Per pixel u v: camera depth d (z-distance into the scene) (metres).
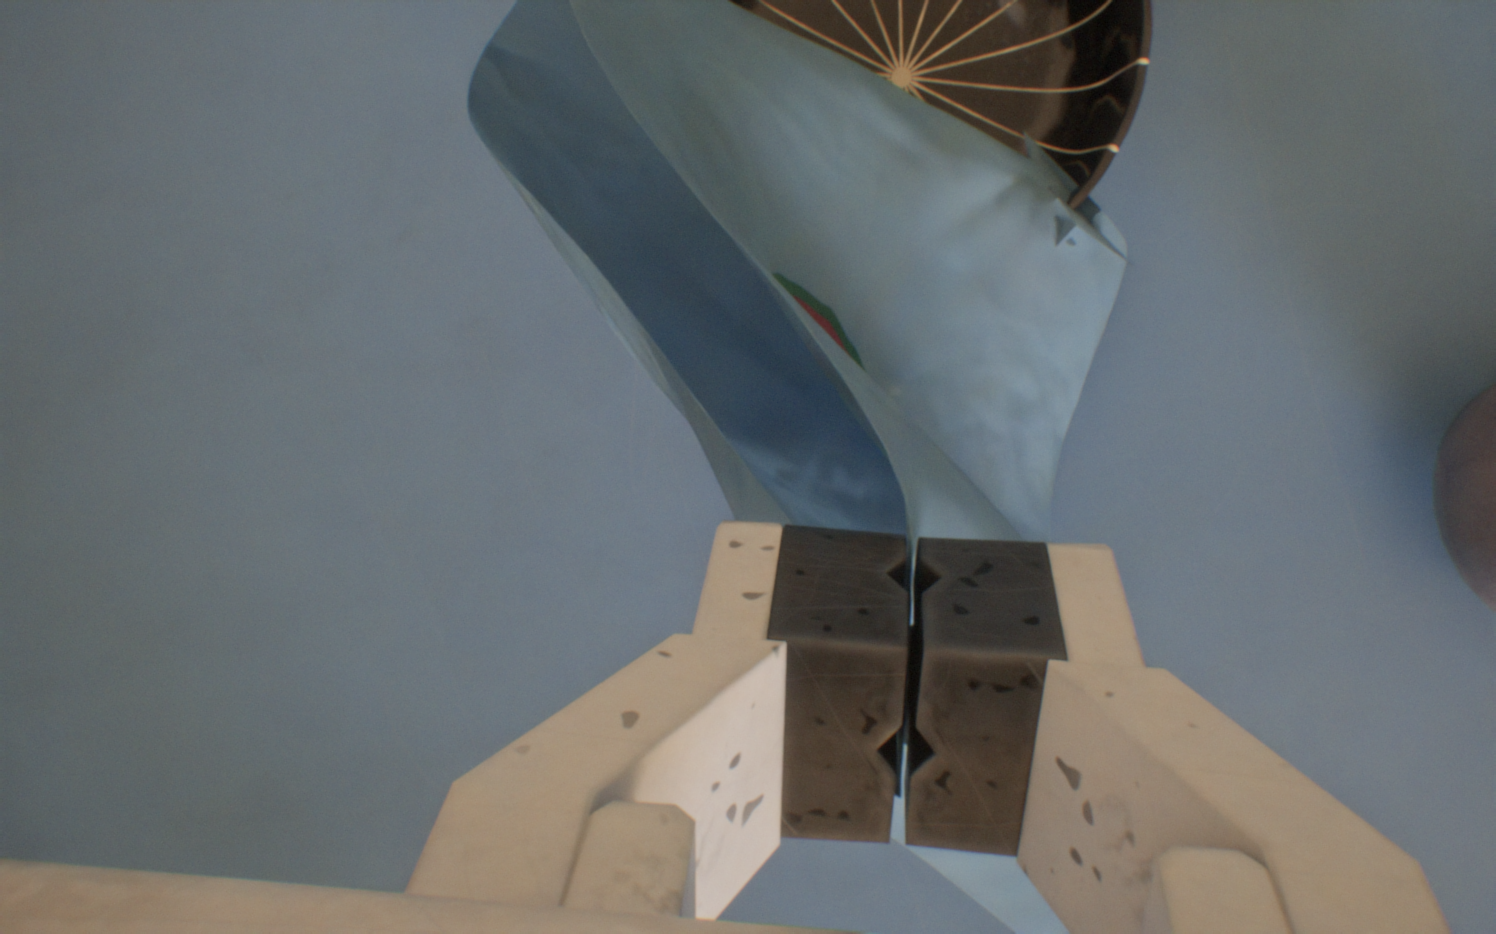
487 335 0.336
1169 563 0.308
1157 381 0.307
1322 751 0.303
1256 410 0.303
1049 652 0.083
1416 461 0.297
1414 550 0.298
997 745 0.087
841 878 0.324
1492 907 0.298
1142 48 0.264
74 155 0.355
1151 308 0.307
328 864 0.349
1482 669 0.296
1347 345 0.299
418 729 0.343
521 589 0.337
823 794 0.090
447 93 0.336
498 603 0.338
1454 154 0.294
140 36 0.351
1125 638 0.085
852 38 0.309
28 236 0.359
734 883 0.088
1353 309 0.299
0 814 0.366
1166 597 0.308
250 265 0.347
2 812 0.366
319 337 0.344
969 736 0.087
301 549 0.347
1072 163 0.287
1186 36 0.303
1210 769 0.072
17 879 0.054
